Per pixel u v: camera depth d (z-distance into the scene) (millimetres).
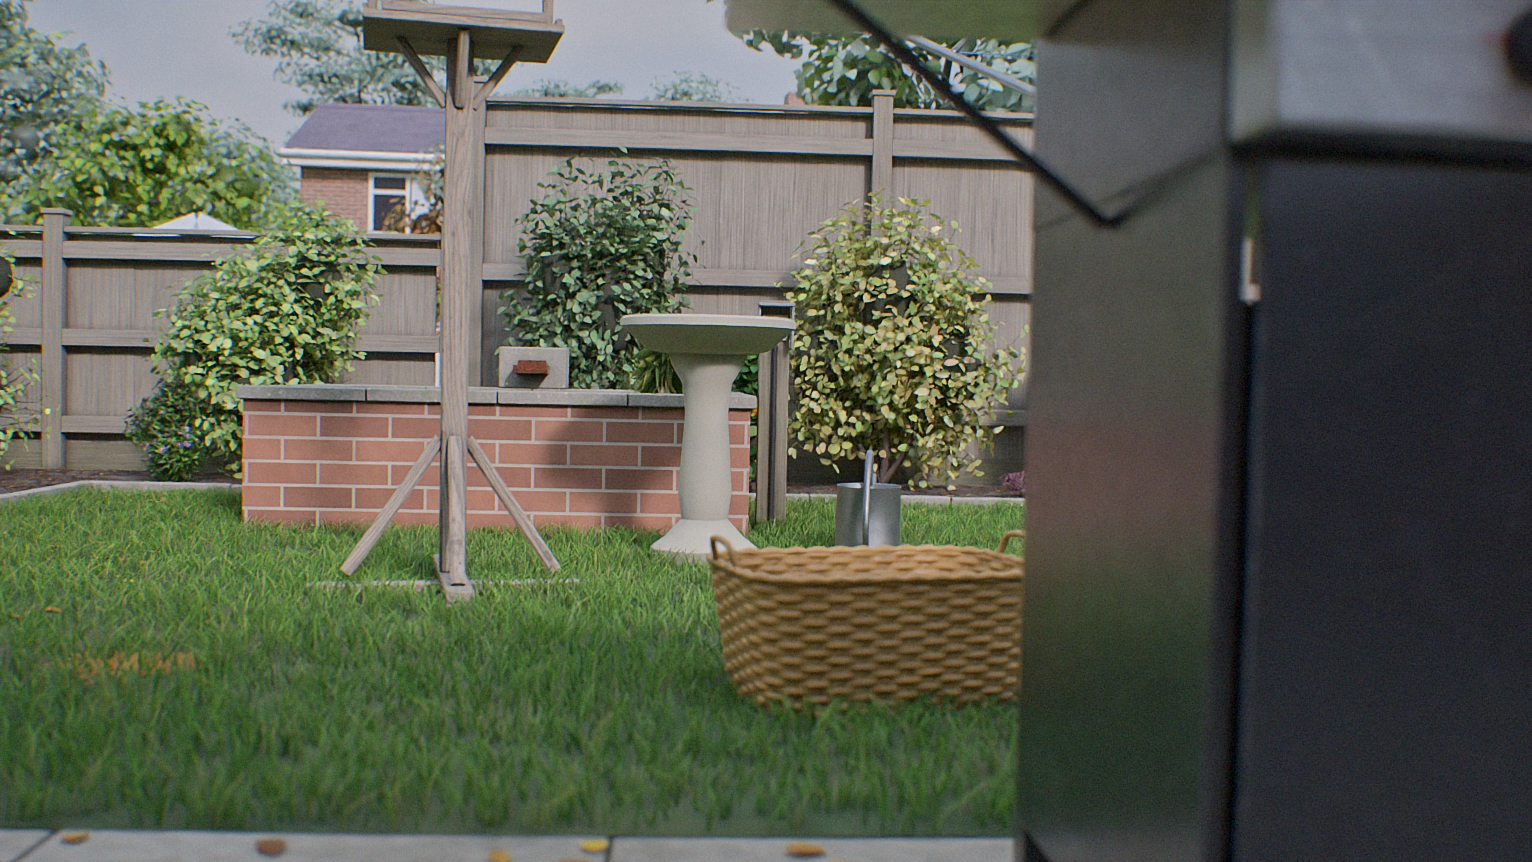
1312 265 877
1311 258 877
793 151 6700
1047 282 1321
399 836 1564
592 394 4526
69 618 2848
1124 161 1088
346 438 4504
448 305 3292
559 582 3379
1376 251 879
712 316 3770
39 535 3896
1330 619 887
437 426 4520
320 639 2572
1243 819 889
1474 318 885
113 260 6591
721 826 1628
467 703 2049
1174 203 980
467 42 3178
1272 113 819
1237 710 1410
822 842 1584
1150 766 1006
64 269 6542
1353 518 885
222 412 6093
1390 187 878
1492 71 824
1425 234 880
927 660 2208
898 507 4068
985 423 6809
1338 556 885
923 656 2205
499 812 1627
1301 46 816
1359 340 881
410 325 6691
